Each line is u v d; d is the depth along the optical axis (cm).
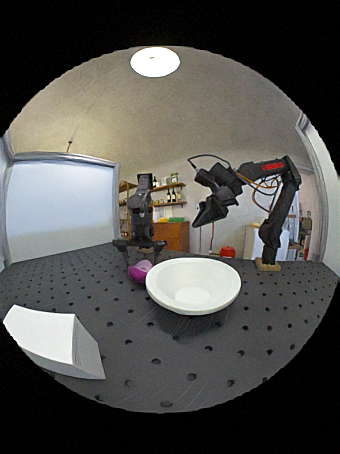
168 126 122.8
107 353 6.3
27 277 14.0
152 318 14.8
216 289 17.5
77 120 68.4
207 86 34.0
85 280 25.0
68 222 51.2
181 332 11.4
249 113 48.5
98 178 65.8
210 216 25.5
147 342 9.6
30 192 26.0
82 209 58.9
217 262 22.3
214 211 25.2
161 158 199.5
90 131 107.3
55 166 36.8
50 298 12.6
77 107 42.9
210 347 7.6
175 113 93.9
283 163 14.8
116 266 37.1
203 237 188.5
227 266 19.4
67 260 37.3
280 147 62.0
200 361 5.4
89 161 54.7
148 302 19.3
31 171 22.6
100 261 40.6
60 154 35.3
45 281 17.6
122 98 58.7
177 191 205.2
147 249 53.1
